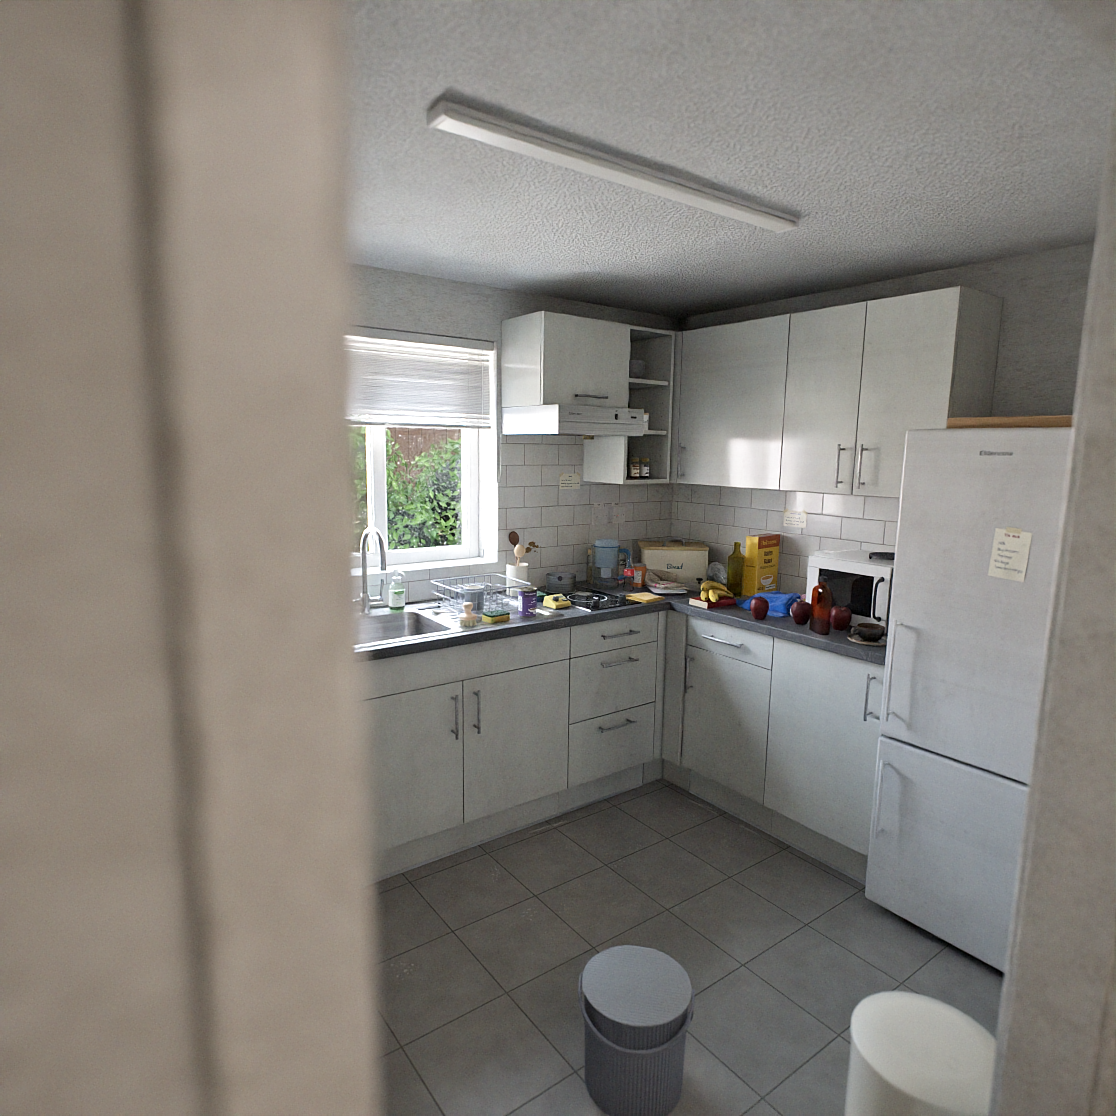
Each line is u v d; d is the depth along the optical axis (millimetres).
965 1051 1320
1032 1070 986
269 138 196
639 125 1559
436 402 3099
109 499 199
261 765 218
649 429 3580
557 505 3515
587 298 3367
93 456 195
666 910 2482
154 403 202
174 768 218
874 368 2648
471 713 2693
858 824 2576
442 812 2675
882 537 3016
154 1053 226
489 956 2245
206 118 187
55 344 187
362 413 2914
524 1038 1935
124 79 188
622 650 3118
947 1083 1257
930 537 2219
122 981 217
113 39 186
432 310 3001
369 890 263
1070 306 2423
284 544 213
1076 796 917
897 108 1465
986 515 2084
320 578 221
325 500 219
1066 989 944
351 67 1338
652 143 1650
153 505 206
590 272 2869
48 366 187
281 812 224
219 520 202
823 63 1299
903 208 2062
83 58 183
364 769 255
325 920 237
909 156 1700
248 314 199
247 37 190
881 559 2782
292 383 209
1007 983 1011
